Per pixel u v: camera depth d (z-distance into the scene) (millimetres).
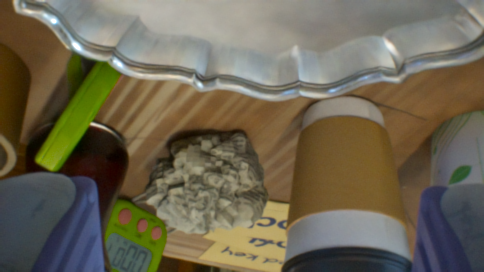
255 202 463
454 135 445
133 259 555
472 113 447
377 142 419
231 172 445
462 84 425
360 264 377
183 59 377
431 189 92
